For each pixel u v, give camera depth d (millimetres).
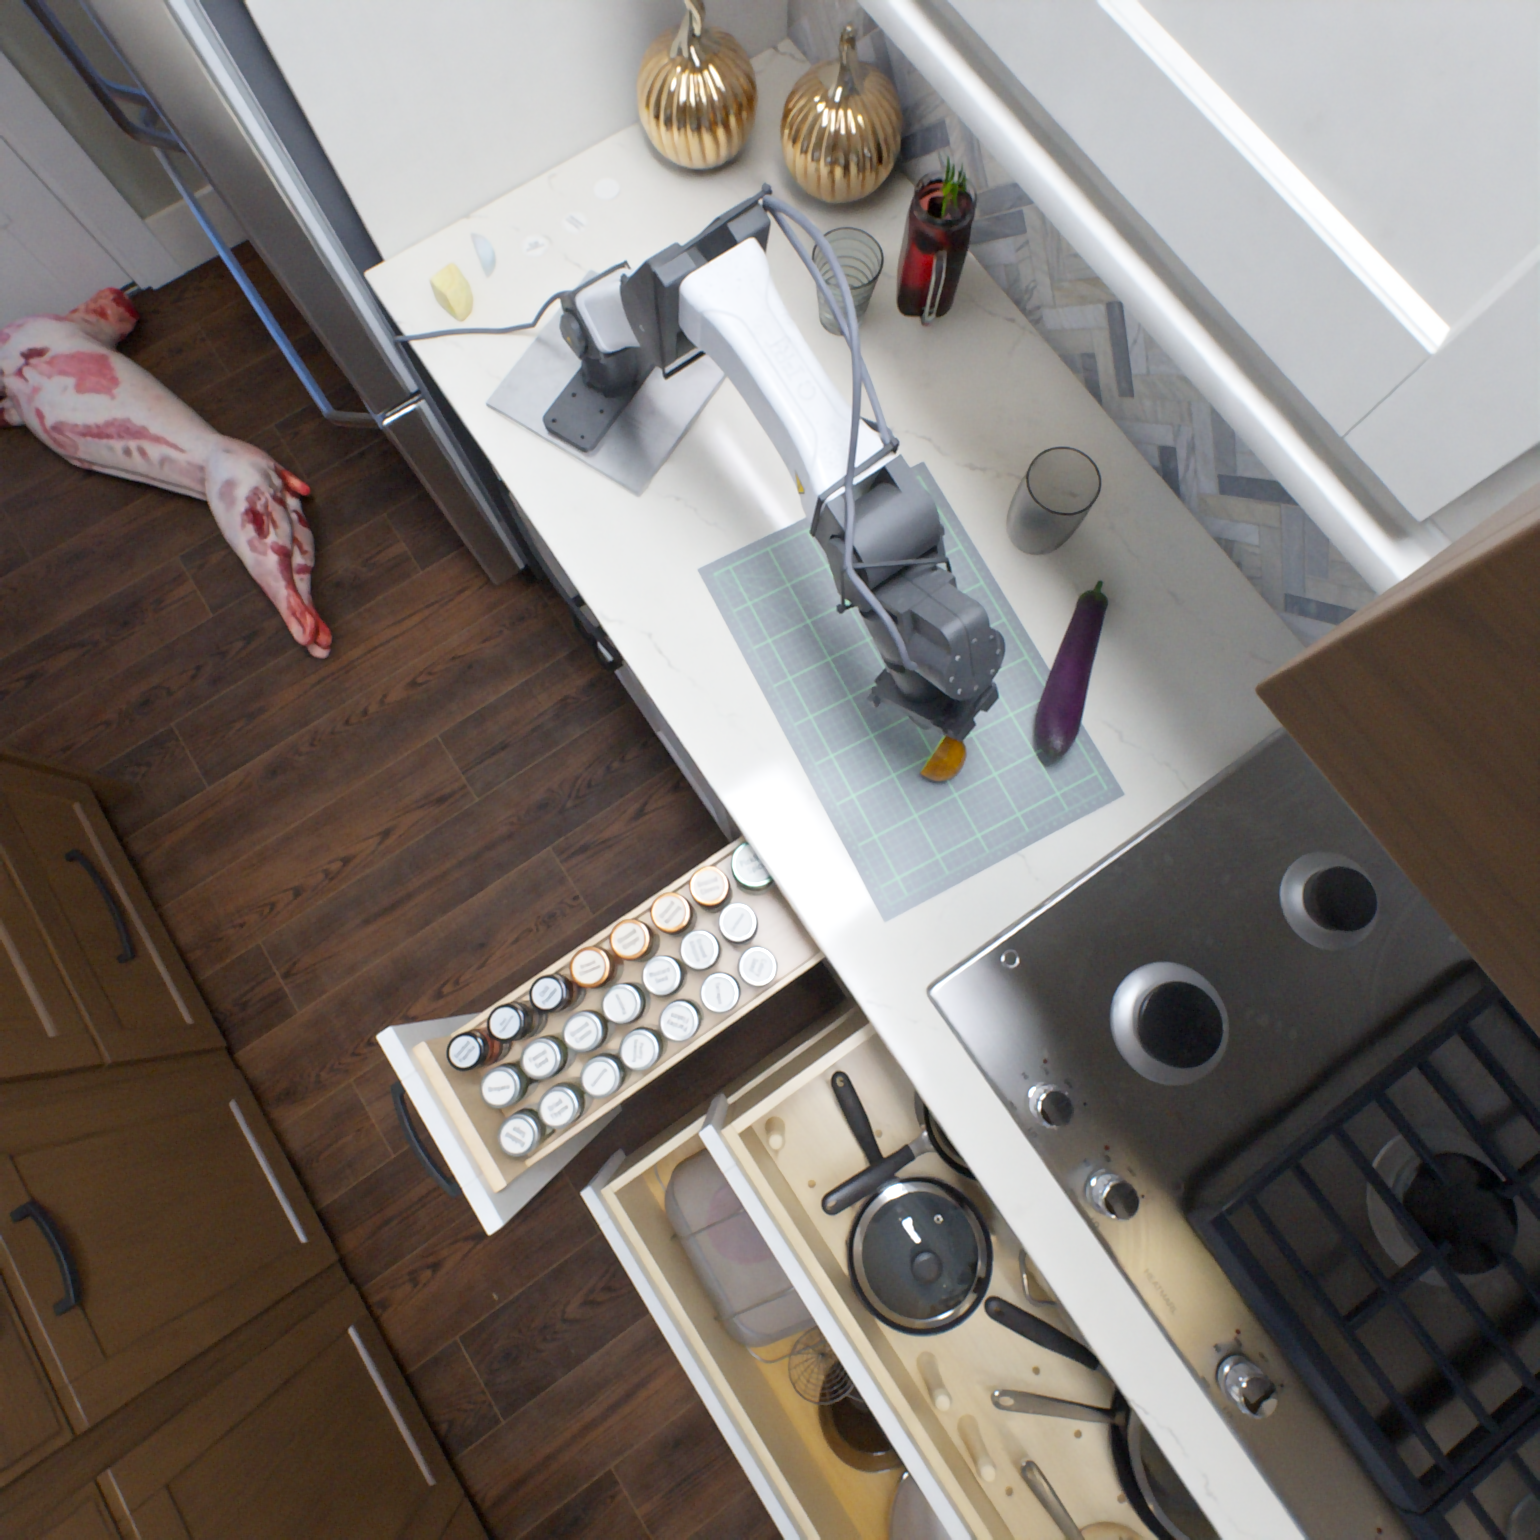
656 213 1015
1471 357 336
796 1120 1204
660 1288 1272
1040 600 918
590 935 1751
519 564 1779
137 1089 1308
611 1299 1615
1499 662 136
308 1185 1653
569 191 1021
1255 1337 769
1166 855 856
